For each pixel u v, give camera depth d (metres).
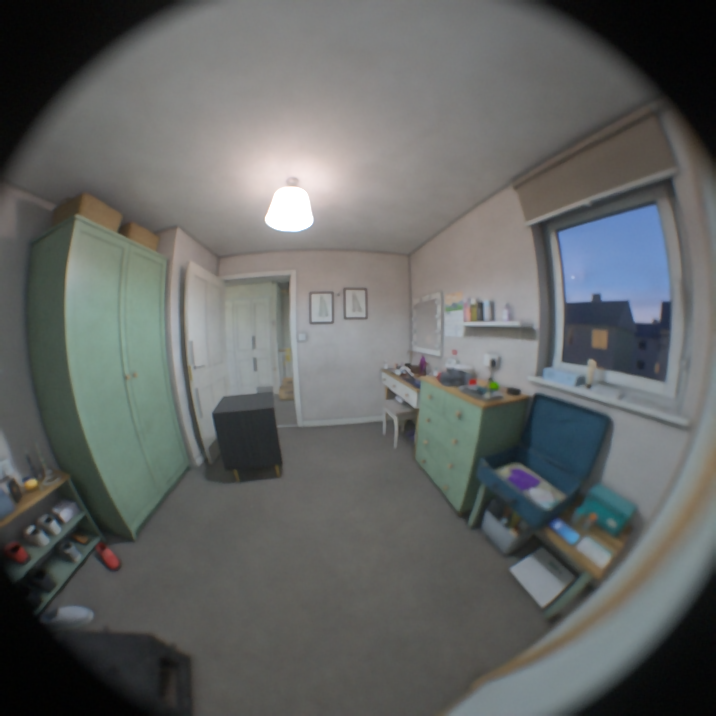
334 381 2.822
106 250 0.642
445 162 0.901
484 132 0.591
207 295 1.883
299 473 1.810
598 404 0.650
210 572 0.695
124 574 0.424
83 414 0.556
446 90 0.402
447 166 0.936
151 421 1.172
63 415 0.487
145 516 0.835
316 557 0.949
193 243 1.615
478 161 0.825
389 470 1.871
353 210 1.594
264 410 1.579
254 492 1.479
